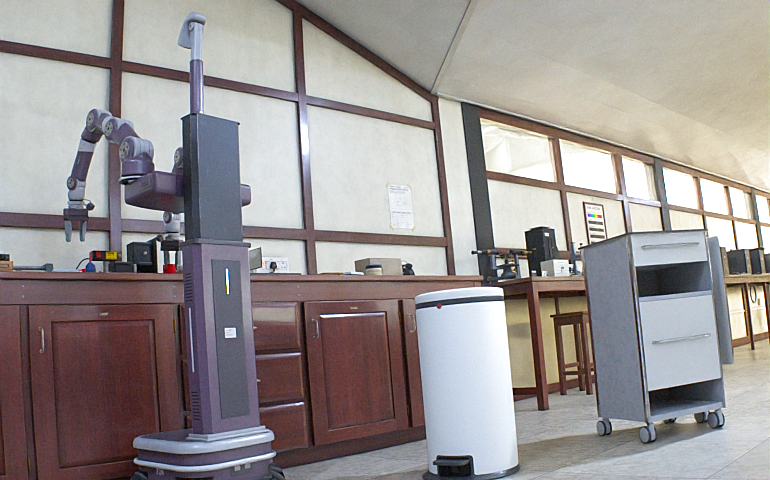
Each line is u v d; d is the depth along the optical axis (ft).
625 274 9.141
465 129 16.989
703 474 6.514
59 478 7.312
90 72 10.799
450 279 12.296
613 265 9.422
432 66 15.359
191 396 7.149
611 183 29.068
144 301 8.497
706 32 16.058
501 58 15.447
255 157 12.791
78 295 7.923
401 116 15.538
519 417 13.214
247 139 12.734
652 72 17.665
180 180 7.634
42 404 7.351
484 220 16.869
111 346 8.050
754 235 31.217
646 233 9.025
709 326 9.148
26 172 9.846
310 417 9.916
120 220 10.715
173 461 6.954
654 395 10.161
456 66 15.382
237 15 13.018
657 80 18.201
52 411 7.415
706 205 37.088
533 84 16.999
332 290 10.563
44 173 10.042
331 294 10.537
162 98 11.656
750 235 30.779
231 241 7.626
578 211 20.098
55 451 7.346
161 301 8.656
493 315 8.178
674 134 22.535
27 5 10.172
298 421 9.685
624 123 20.685
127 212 10.902
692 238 9.307
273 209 12.875
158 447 7.074
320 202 13.658
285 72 13.598
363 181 14.524
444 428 7.987
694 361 8.989
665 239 9.178
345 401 10.302
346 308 10.629
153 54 11.655
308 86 13.942
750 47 17.289
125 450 7.920
